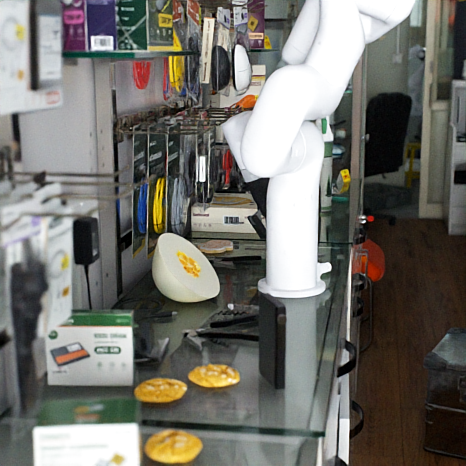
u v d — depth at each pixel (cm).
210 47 200.1
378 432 326.0
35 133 123.4
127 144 169.0
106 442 76.7
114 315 112.3
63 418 77.9
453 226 666.8
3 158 107.5
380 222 715.4
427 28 696.2
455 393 301.5
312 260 156.1
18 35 78.0
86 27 109.7
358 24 140.8
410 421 335.5
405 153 885.7
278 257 155.1
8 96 76.9
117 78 161.2
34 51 93.2
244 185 244.9
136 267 178.1
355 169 294.0
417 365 394.4
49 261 88.1
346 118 845.5
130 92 169.9
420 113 941.7
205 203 195.4
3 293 90.5
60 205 93.0
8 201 93.4
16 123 109.6
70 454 76.7
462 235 665.4
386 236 662.6
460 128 684.2
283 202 152.6
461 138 650.4
